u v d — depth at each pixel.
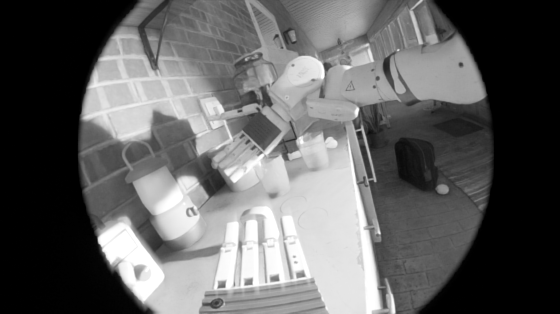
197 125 0.628
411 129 2.634
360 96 0.327
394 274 0.904
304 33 5.186
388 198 1.499
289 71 0.359
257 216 0.279
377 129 2.503
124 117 0.402
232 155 0.395
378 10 5.103
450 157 1.623
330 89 0.362
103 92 0.359
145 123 0.452
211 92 0.746
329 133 0.798
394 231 1.172
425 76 0.232
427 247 0.958
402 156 1.507
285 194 0.431
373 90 0.303
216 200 0.553
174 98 0.565
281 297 0.101
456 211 1.075
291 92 0.349
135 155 0.410
